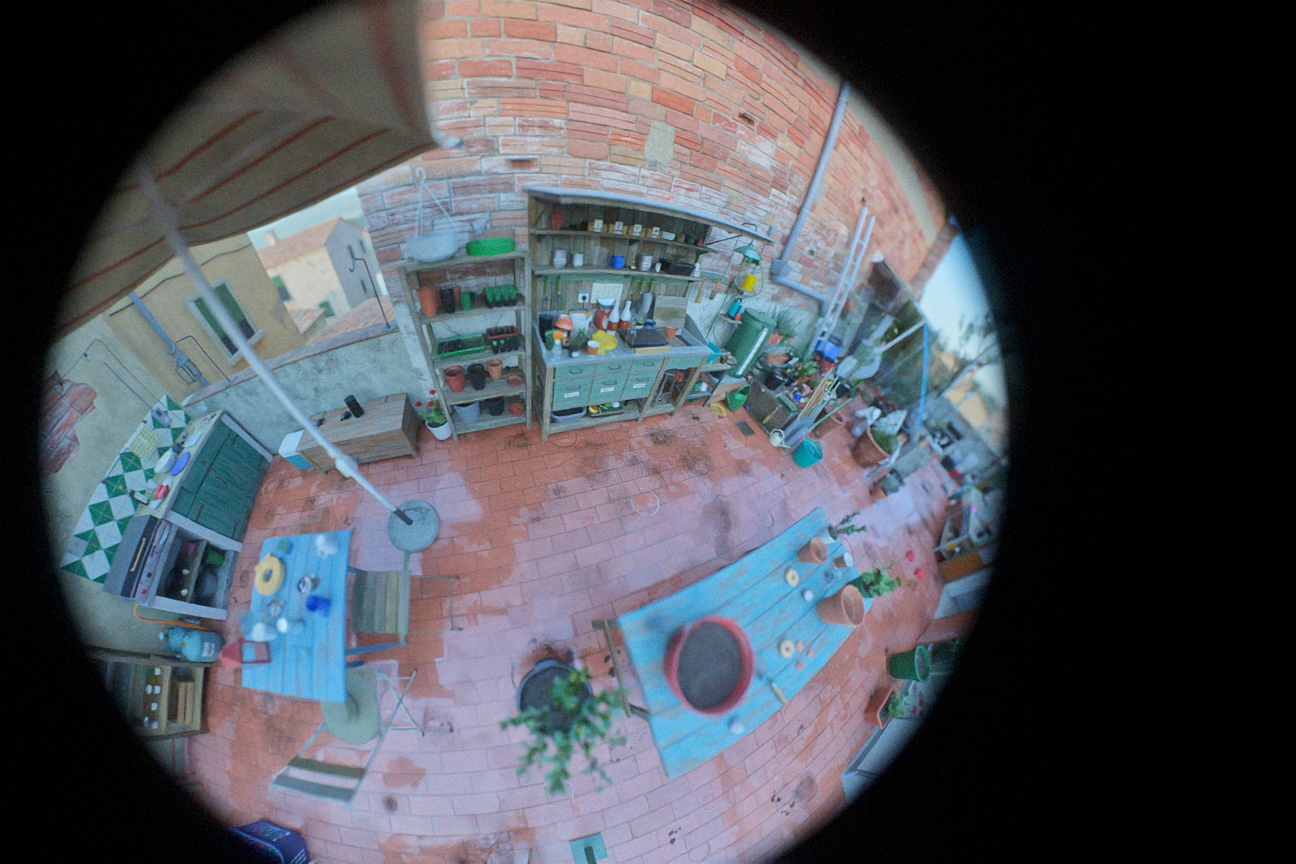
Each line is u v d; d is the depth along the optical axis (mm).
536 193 1022
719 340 2435
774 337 2168
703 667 597
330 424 1921
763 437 2294
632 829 518
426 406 2394
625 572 1577
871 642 805
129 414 815
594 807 646
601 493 1975
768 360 2295
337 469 2153
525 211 1252
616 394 2032
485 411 2396
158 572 725
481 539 1764
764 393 2295
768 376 2233
